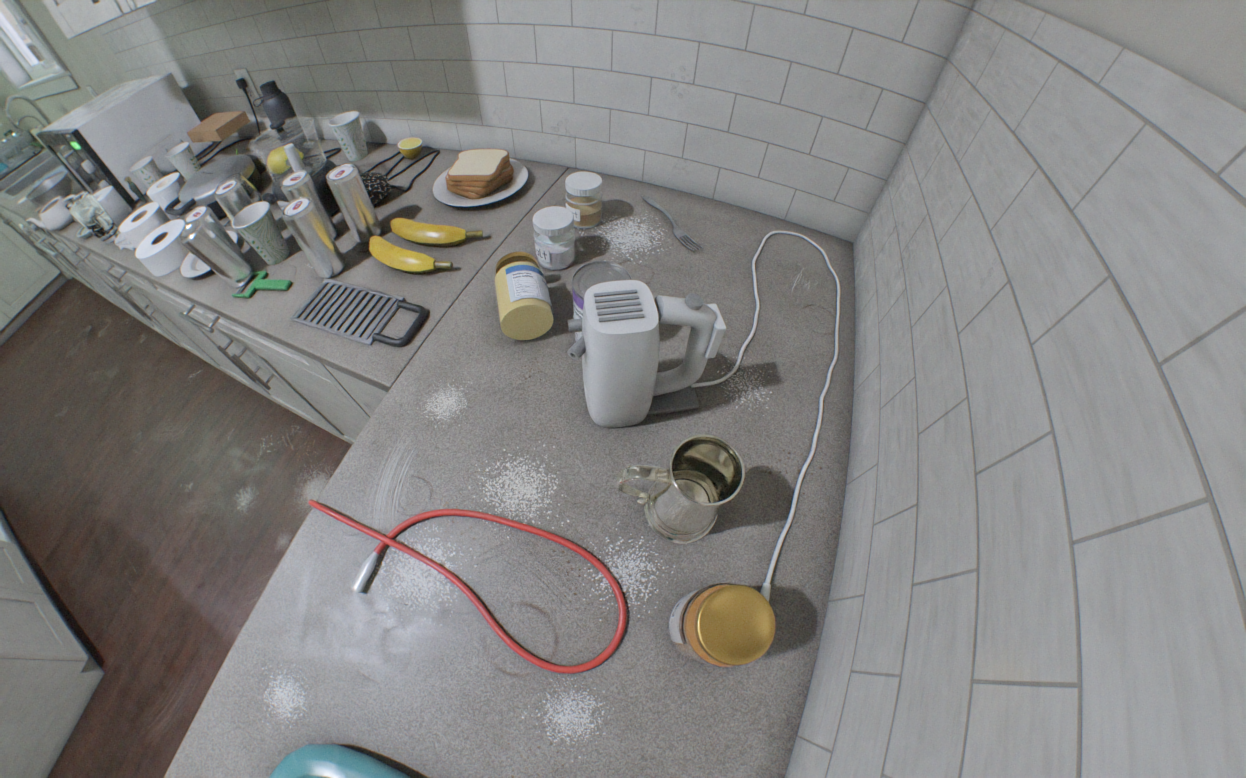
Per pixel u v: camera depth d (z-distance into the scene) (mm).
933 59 440
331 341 601
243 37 767
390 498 473
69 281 2124
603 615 410
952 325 345
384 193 777
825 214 727
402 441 514
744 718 350
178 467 1394
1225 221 100
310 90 872
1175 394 119
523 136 831
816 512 468
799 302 653
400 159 897
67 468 1342
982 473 250
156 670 970
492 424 530
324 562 426
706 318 415
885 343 495
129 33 814
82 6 437
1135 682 97
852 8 437
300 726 326
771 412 543
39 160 1461
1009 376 248
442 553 441
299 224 569
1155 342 134
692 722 350
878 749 227
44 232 1129
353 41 728
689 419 537
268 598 397
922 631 248
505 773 321
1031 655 153
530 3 587
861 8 432
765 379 571
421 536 450
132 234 684
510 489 484
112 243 803
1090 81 185
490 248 711
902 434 389
